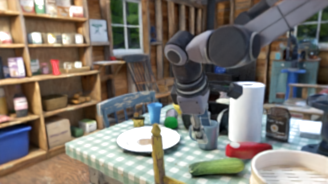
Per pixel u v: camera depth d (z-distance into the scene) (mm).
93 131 2894
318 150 729
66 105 2540
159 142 494
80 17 2646
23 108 2195
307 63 3895
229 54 314
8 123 2045
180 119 1209
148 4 3876
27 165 2237
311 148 772
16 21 2194
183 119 1050
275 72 4236
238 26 311
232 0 4871
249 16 352
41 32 2544
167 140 930
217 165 665
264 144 789
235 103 870
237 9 4980
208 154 806
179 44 372
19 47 2268
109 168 767
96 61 3352
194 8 5064
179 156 798
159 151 499
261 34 319
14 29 2260
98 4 3266
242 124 865
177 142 866
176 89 463
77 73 2530
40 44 2289
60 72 2443
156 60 4444
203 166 663
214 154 805
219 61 326
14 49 2352
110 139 968
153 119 1127
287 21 295
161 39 4270
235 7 4992
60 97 2647
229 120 1007
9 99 2368
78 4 2731
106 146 899
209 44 332
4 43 2073
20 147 2193
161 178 517
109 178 895
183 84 434
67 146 930
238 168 657
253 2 4746
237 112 869
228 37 310
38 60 2553
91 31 3084
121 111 3864
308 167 664
